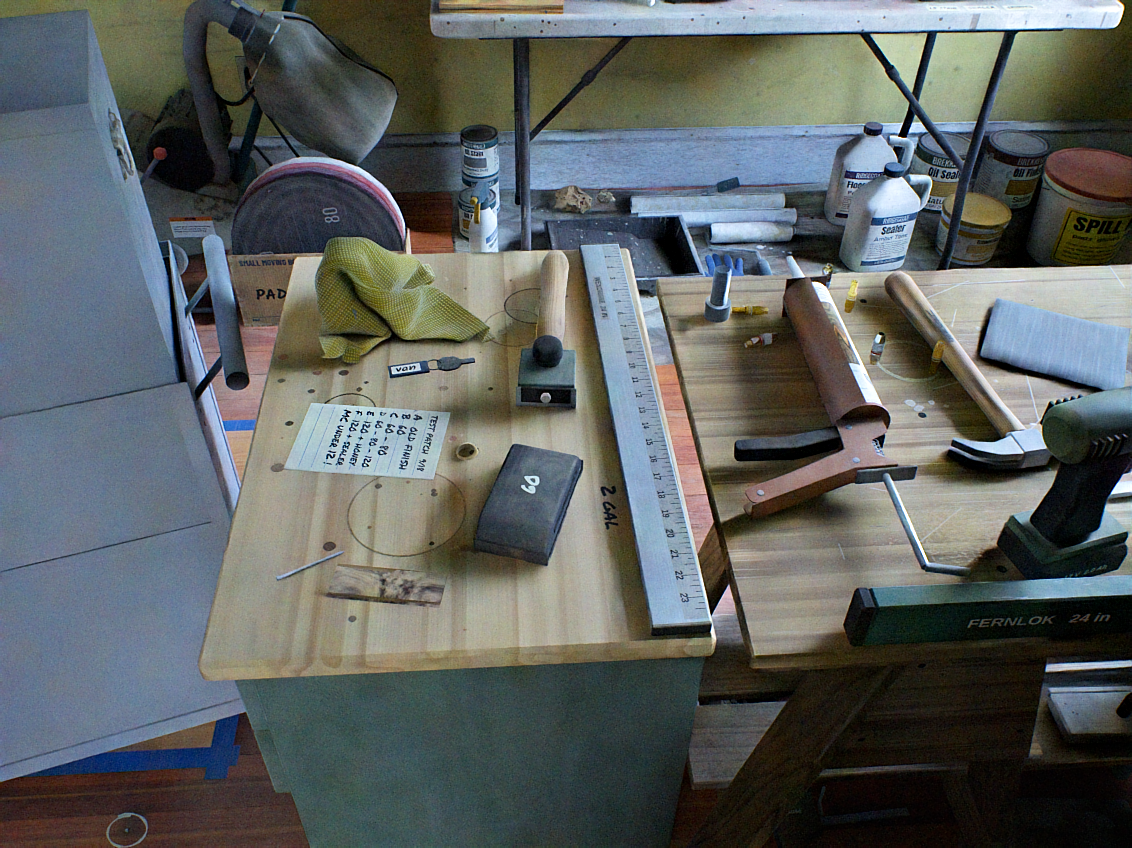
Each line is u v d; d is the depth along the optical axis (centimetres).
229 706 155.8
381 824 104.5
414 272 121.1
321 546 90.1
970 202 271.7
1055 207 262.0
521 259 126.2
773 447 96.0
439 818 104.4
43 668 137.2
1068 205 258.4
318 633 82.9
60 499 120.0
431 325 114.5
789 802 113.1
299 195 226.9
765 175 303.9
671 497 93.5
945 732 102.4
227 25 218.5
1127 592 80.5
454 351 111.8
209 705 154.6
